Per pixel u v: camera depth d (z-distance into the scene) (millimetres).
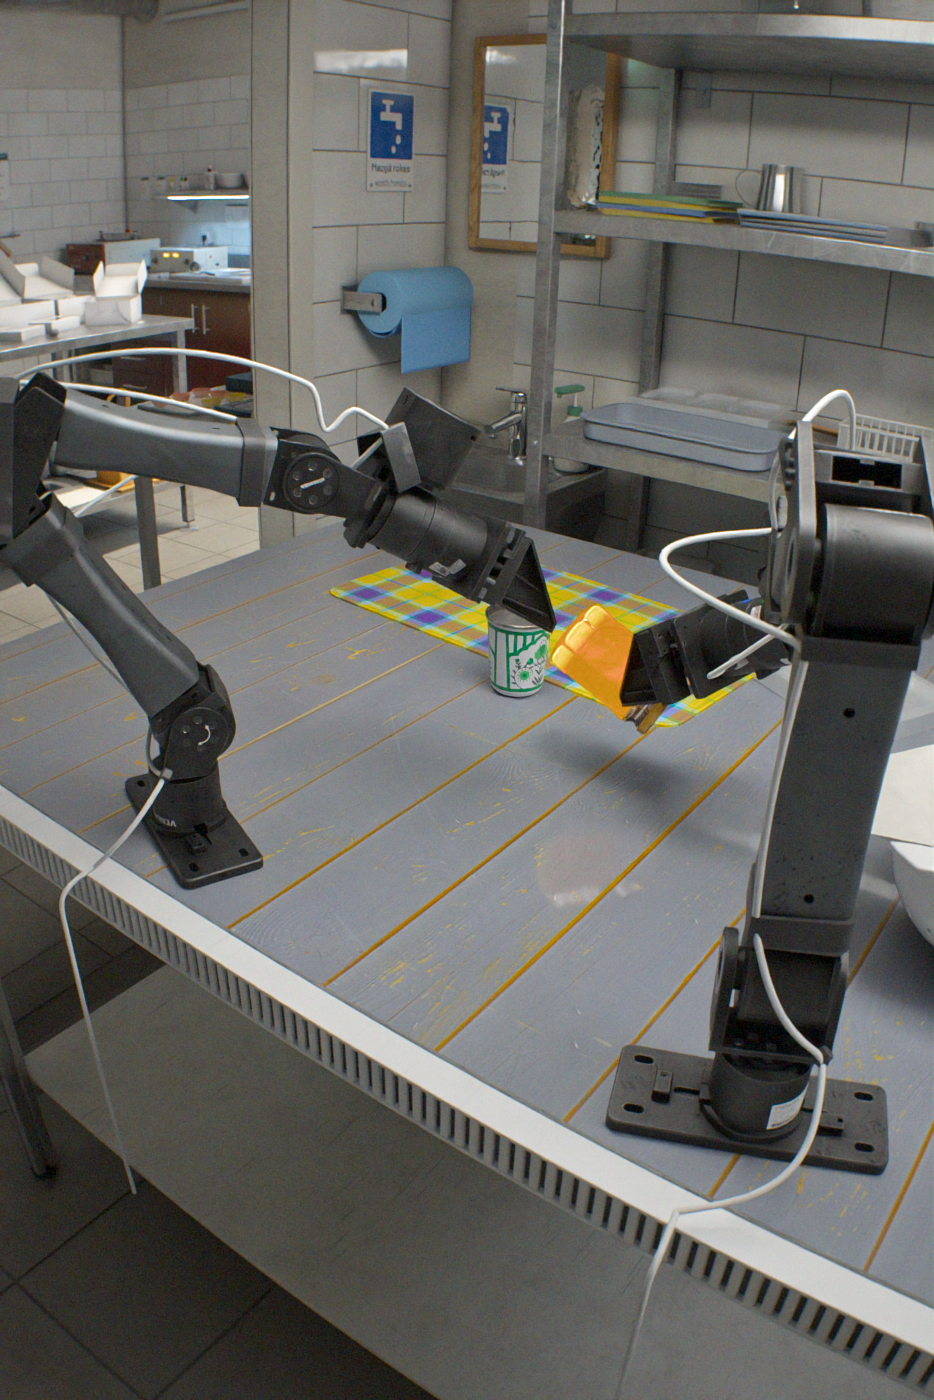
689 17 1389
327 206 1952
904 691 537
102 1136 1389
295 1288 1200
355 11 1830
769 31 1336
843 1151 643
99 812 980
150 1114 1434
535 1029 757
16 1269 1404
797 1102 648
